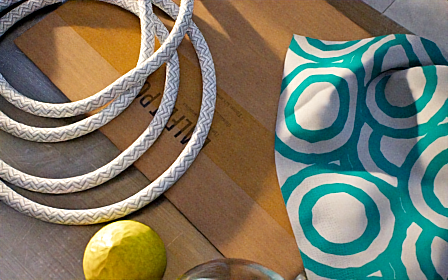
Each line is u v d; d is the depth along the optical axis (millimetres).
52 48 463
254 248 388
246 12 471
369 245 378
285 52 453
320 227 389
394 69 435
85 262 372
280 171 410
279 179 407
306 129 413
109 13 476
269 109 433
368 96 430
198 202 404
